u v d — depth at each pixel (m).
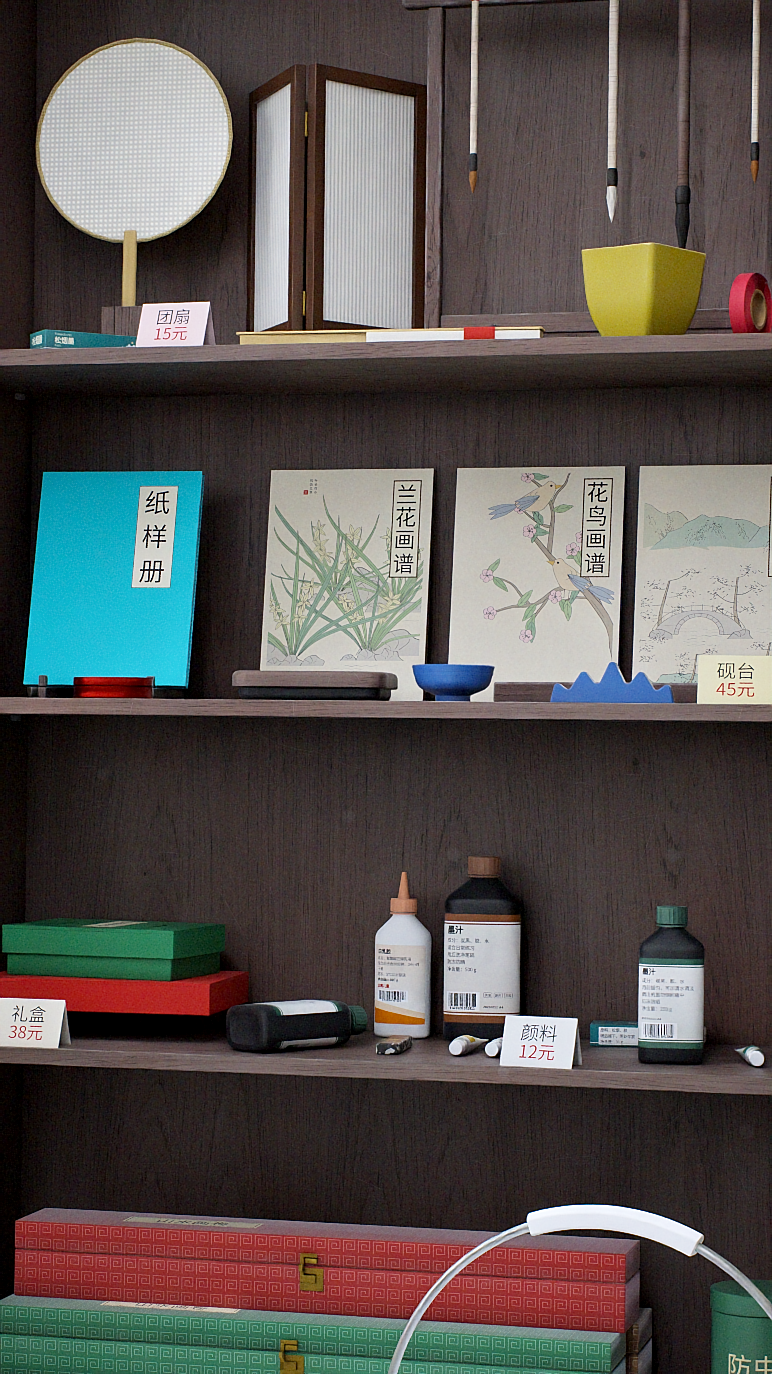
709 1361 2.986
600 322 2.808
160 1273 2.942
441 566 3.070
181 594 3.021
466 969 2.976
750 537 2.970
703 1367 2.987
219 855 3.124
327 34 3.111
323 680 2.847
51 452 3.179
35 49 3.189
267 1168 3.104
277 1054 2.844
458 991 2.977
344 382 3.002
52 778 3.172
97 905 3.156
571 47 3.046
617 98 2.918
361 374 2.933
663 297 2.777
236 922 3.118
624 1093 3.012
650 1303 3.002
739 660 2.738
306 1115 3.095
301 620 3.071
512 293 3.057
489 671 2.817
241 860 3.118
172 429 3.146
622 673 3.021
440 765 3.066
